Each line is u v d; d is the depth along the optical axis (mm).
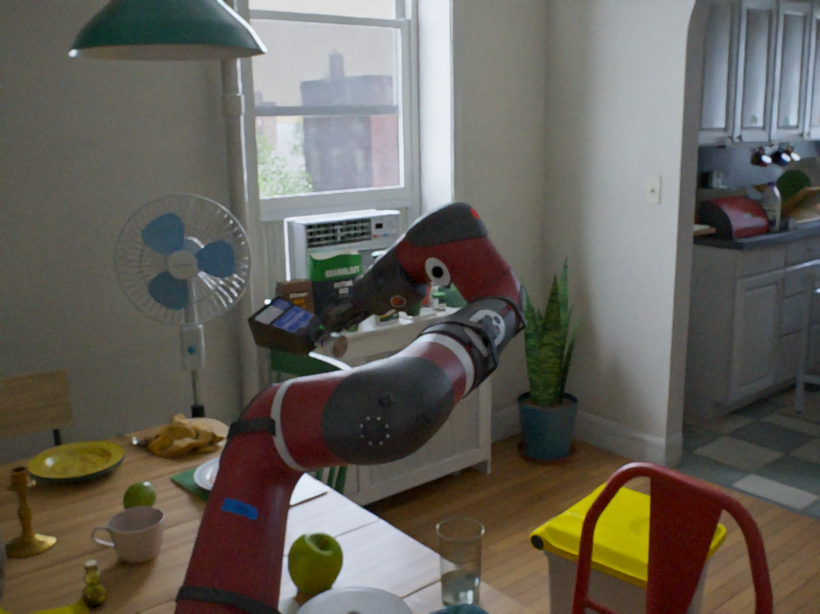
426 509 3188
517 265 3761
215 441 1914
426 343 935
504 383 3834
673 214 3269
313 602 553
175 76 2617
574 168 3631
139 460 1843
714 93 3980
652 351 3450
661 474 1406
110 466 1766
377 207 3467
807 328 3994
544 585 2649
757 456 3613
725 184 4754
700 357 4058
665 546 1407
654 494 1428
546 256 3842
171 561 1411
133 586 1335
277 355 2324
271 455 880
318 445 856
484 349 993
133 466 1810
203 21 1166
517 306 1137
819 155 5440
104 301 2589
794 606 2496
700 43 3172
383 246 3347
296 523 1540
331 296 2972
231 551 809
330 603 551
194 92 2665
